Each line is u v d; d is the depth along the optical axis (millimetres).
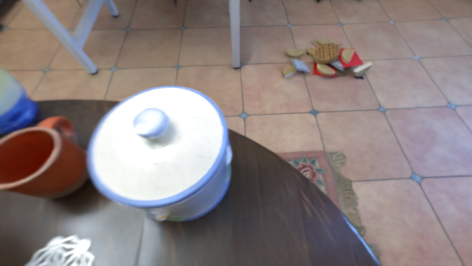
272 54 1591
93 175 215
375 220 1012
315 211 332
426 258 940
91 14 1448
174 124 229
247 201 338
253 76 1474
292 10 1887
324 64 1494
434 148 1210
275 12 1868
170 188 206
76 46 1287
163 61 1538
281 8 1901
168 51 1593
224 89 1411
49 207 330
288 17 1833
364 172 1132
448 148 1212
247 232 315
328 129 1265
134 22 1766
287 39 1683
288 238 312
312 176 1100
